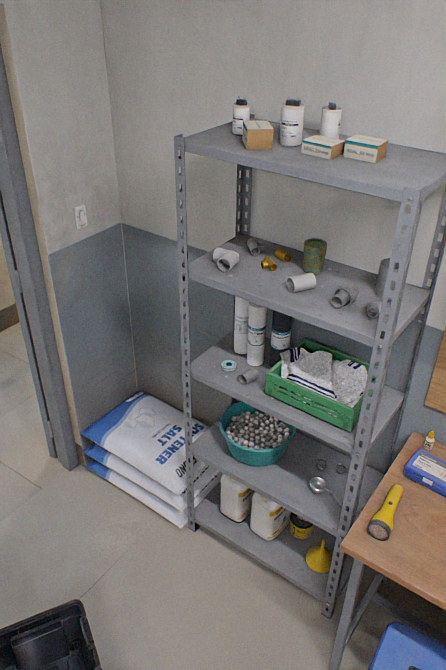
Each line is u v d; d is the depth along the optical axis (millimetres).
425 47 1469
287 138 1575
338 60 1616
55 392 2587
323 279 1800
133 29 1986
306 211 1902
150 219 2367
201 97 1946
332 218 1856
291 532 2461
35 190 2077
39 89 1941
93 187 2288
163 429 2655
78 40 2001
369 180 1354
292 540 2433
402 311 1644
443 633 2063
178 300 2492
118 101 2178
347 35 1571
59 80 1993
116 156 2319
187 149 1615
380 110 1609
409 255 1378
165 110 2063
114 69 2119
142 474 2600
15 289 2381
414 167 1439
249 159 1506
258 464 2213
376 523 1618
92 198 2304
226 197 2077
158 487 2548
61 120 2056
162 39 1934
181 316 1955
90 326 2552
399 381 1989
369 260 1845
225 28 1778
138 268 2556
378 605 2156
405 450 1943
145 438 2605
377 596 2179
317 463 2251
